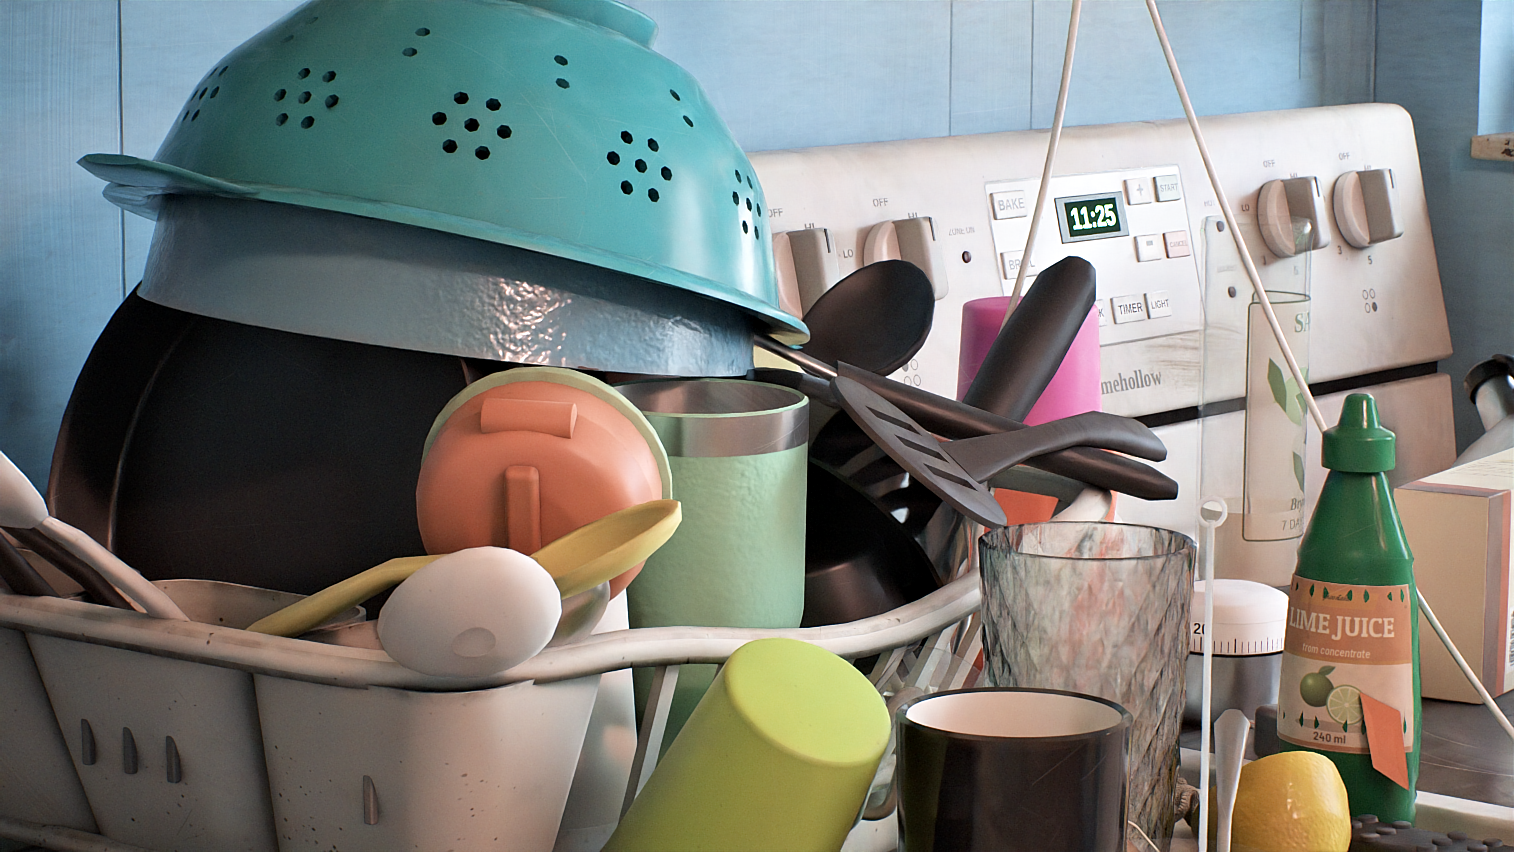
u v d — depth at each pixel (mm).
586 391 1324
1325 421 2306
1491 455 1912
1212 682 1746
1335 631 1538
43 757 1403
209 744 1333
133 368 1544
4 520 1249
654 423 1395
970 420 1554
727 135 1507
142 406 1554
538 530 1304
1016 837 1266
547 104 1430
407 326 1411
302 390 1503
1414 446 2387
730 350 1491
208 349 1537
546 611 1215
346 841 1308
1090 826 1274
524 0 1485
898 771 1297
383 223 1414
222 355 1532
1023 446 1528
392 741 1267
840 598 1473
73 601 1349
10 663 1391
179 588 1435
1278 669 1752
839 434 1479
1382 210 2327
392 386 1476
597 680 1303
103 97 1672
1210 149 2236
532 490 1294
